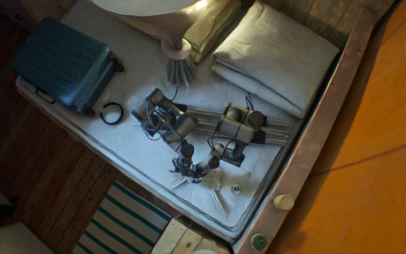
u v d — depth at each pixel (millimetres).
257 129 1594
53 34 1676
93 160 2281
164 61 1882
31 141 2324
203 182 1668
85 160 2279
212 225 1636
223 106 1803
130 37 1936
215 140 1747
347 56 1289
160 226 2142
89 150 2300
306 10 1711
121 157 1727
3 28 2656
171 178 1695
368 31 1328
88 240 2112
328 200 957
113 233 2127
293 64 1562
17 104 2416
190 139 1755
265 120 1738
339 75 1263
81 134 1772
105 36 1943
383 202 590
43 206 2183
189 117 1299
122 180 2233
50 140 2324
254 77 1616
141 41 1924
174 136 1277
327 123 1207
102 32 1952
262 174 1696
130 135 1760
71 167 2265
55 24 1696
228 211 1643
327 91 1244
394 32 1116
